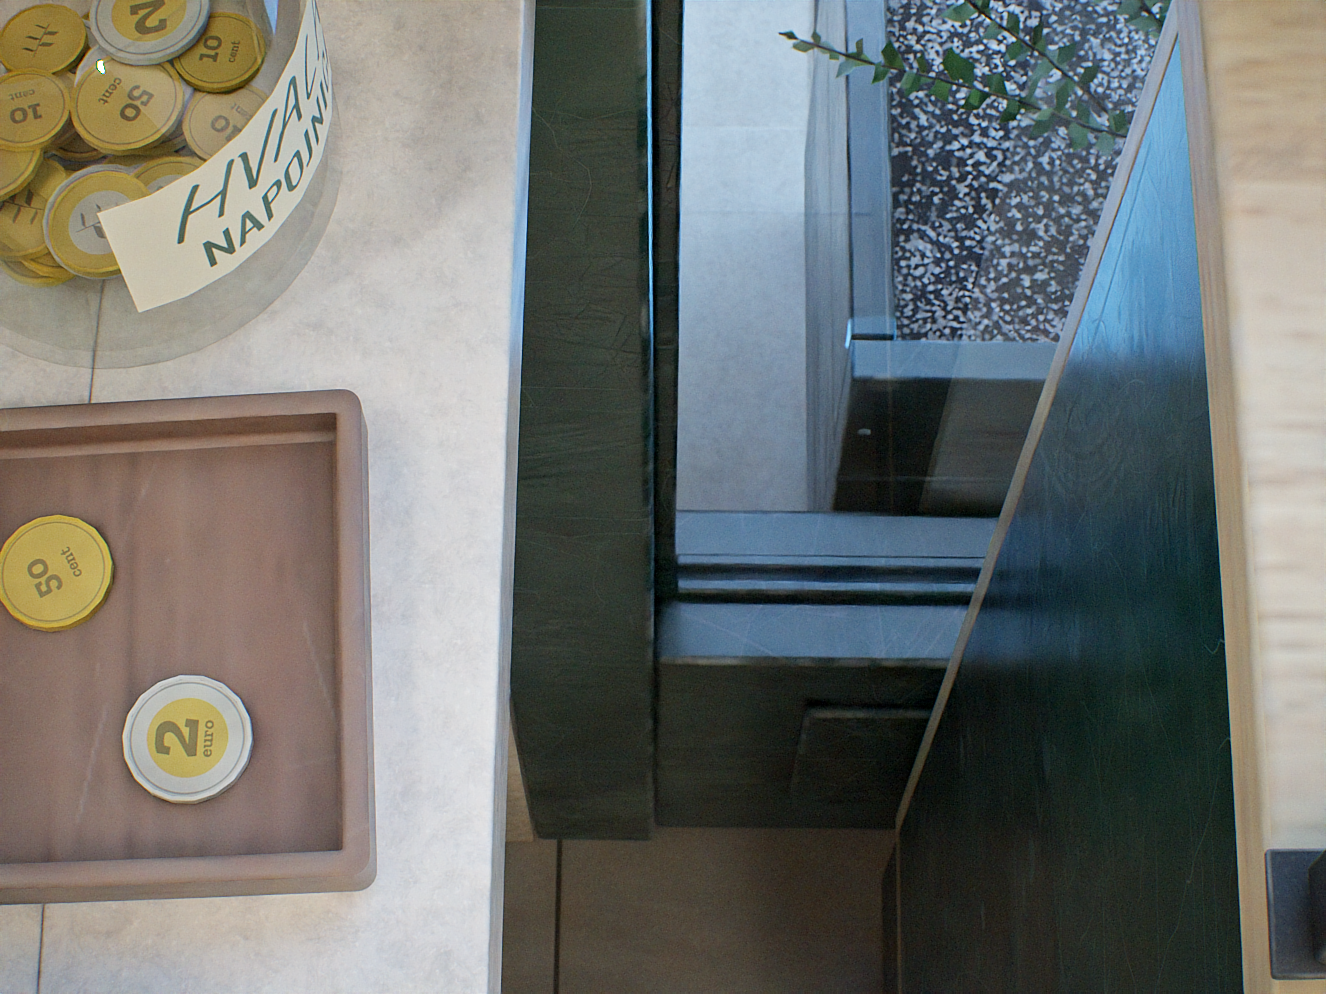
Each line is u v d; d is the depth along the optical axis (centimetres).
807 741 123.0
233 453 52.1
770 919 140.0
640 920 140.0
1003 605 91.0
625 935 139.7
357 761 48.6
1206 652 56.0
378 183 55.0
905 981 125.4
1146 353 63.7
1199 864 56.2
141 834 49.2
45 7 54.1
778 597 114.5
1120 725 66.7
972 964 98.0
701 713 120.9
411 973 48.8
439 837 49.7
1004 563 90.9
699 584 114.1
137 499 51.8
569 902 140.4
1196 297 57.5
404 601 51.5
